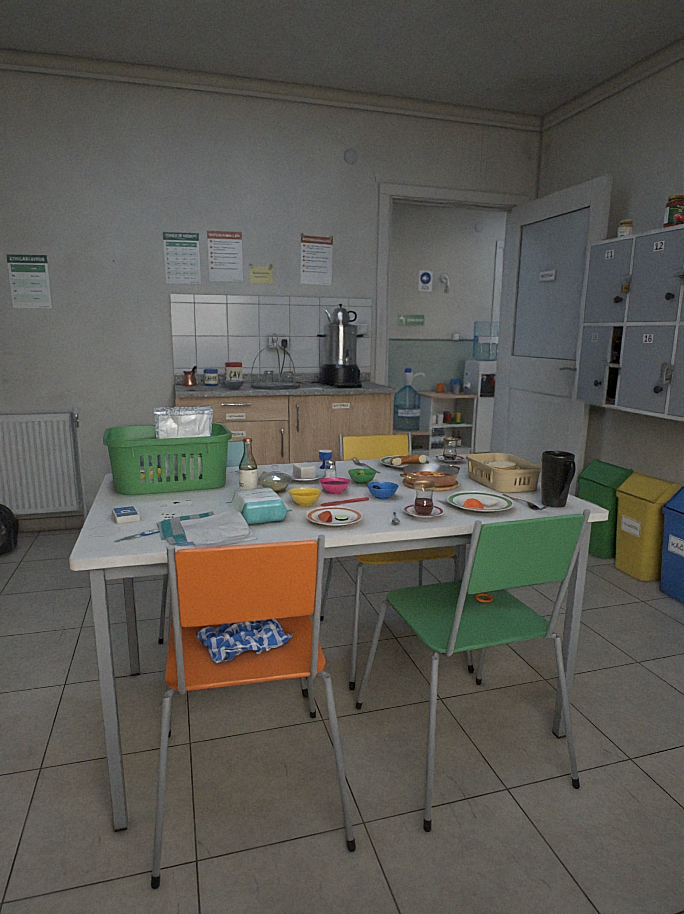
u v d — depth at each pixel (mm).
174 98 3277
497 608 1669
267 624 1459
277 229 3588
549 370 3682
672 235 2554
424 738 1778
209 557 1138
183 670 1254
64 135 3167
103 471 3610
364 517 1528
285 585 1209
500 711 1908
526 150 3925
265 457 3405
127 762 1662
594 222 3220
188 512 1554
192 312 3546
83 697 1956
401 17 2687
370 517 1529
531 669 2150
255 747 1732
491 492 1780
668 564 2749
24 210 3192
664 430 3071
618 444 3400
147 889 1279
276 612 1236
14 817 1463
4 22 2737
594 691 2018
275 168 3508
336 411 3466
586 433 3433
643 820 1475
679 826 1456
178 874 1317
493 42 2908
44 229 3239
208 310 3569
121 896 1261
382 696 1984
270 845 1397
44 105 3111
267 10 2638
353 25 2764
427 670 2140
